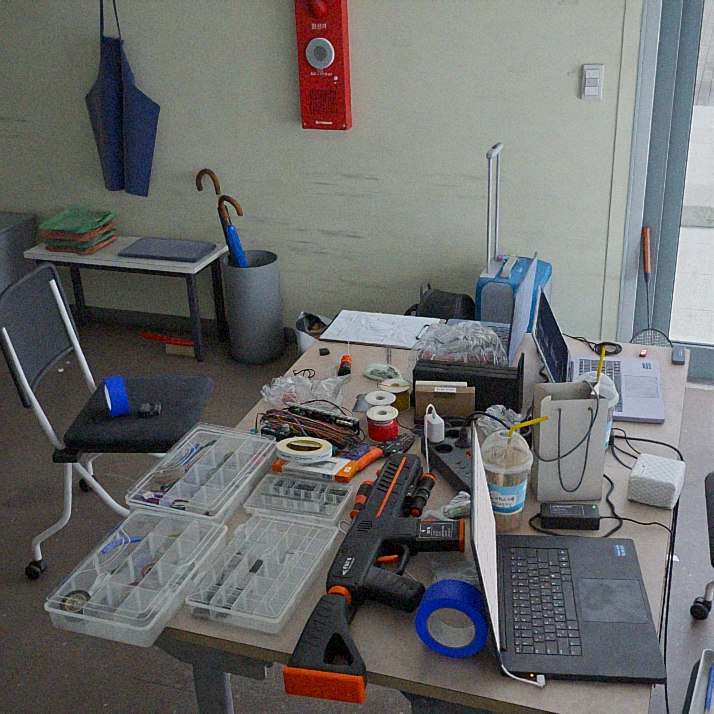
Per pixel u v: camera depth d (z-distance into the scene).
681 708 2.436
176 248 4.322
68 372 4.333
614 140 3.696
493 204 3.954
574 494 1.990
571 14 3.566
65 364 4.411
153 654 2.677
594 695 1.512
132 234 4.593
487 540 1.656
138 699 2.527
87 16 4.211
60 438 3.792
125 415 2.937
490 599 1.545
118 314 4.802
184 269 4.162
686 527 3.123
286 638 1.652
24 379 2.779
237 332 4.300
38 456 3.673
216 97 4.165
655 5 3.464
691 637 2.665
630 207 3.780
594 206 3.822
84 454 3.674
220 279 4.461
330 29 3.821
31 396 2.800
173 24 4.095
